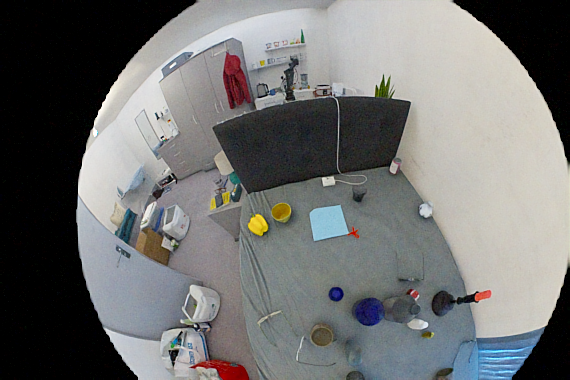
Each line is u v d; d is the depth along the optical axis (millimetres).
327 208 823
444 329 428
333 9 618
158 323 499
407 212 795
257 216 716
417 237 711
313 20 879
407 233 728
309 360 429
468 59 167
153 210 1138
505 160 266
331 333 432
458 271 576
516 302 180
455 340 376
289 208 768
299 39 1094
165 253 1238
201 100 1154
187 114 1195
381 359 412
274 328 508
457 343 362
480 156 396
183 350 517
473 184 482
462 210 586
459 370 248
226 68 900
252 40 968
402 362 384
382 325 500
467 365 245
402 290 575
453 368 251
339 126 731
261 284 612
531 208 168
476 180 458
